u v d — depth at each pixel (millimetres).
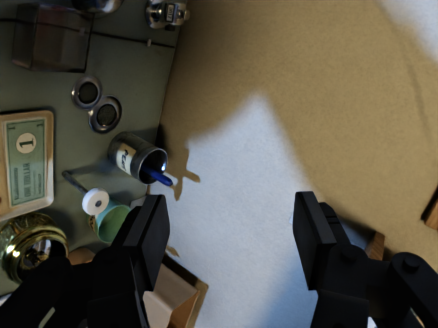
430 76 341
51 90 389
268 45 469
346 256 77
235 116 534
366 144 415
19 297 68
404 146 382
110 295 70
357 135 420
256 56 486
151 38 500
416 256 75
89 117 468
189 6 540
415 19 333
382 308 75
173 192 663
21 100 356
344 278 71
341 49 405
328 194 464
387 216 415
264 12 459
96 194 413
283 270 540
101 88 461
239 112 528
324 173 462
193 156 609
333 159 449
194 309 708
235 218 580
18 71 334
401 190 396
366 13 370
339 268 75
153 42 503
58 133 432
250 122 520
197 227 643
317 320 55
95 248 622
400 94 371
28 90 359
